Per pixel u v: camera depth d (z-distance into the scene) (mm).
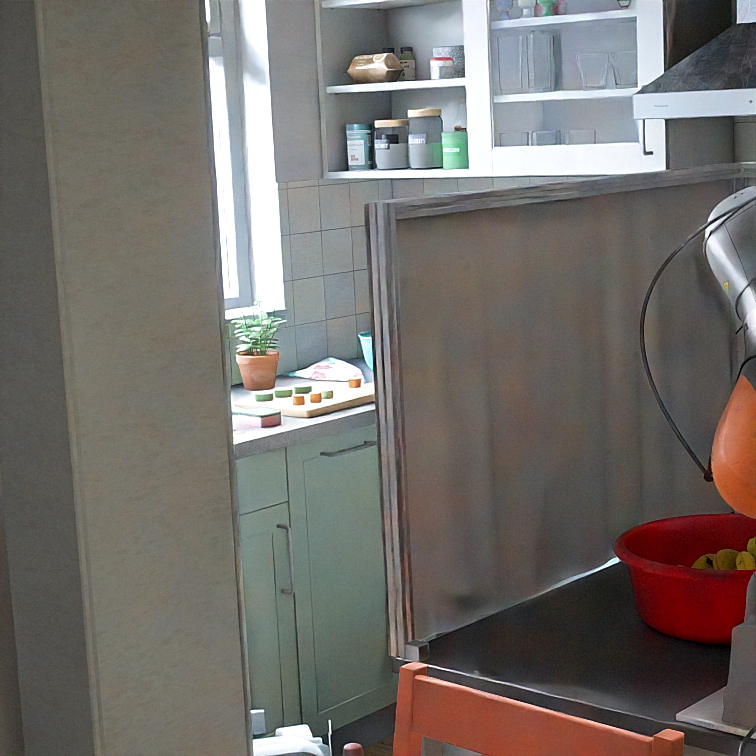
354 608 4148
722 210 2565
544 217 2992
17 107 787
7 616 864
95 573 816
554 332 3041
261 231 4715
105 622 823
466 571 2888
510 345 2943
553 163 4226
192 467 860
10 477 837
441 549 2828
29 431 820
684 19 4027
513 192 2850
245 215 4737
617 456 3232
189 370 854
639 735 1793
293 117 4686
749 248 2506
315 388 4305
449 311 2808
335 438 4051
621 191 3099
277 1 4607
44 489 819
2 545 857
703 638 2703
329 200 4810
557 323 3046
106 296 810
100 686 824
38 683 848
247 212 4740
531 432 3001
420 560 2797
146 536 840
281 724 3977
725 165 3376
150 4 818
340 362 4688
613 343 3191
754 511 2311
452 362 2823
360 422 4056
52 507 817
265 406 4082
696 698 2478
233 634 891
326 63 4732
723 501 3550
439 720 1989
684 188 3338
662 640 2751
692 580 2677
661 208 3282
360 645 4175
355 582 4144
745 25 3839
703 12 4091
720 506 3544
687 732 2368
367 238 2636
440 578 2834
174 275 842
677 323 3359
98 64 796
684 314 3371
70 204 789
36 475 822
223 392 873
